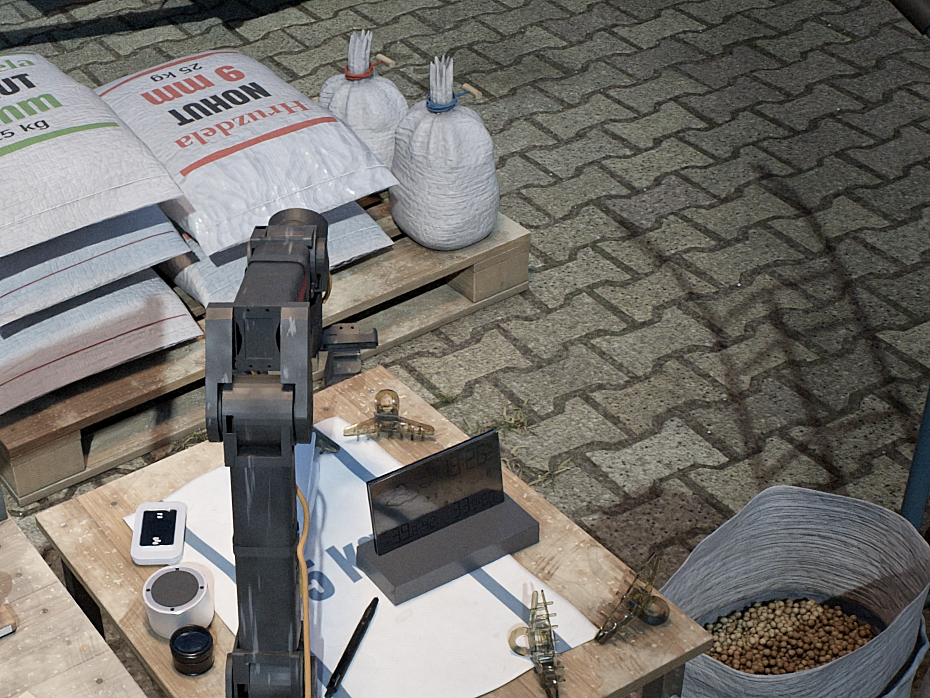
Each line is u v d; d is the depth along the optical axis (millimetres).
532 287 3377
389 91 3391
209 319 1315
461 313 3309
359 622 1607
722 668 1669
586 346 3195
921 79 3889
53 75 3028
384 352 3254
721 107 3893
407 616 1619
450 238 3212
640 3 4404
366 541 1714
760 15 4261
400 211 3283
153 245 2974
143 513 1771
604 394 3065
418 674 1556
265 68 3334
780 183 3588
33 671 1566
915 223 3401
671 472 2870
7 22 4807
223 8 4701
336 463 1822
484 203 3192
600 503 2824
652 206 3576
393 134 3387
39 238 2751
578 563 1653
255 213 3013
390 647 1588
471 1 4540
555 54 4219
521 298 3350
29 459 2946
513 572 1651
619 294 3320
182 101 3218
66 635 1601
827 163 3633
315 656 1434
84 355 2992
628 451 2925
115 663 1562
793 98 3893
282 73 4317
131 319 3021
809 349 3104
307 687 1405
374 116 3360
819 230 3423
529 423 3024
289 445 1313
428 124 3155
